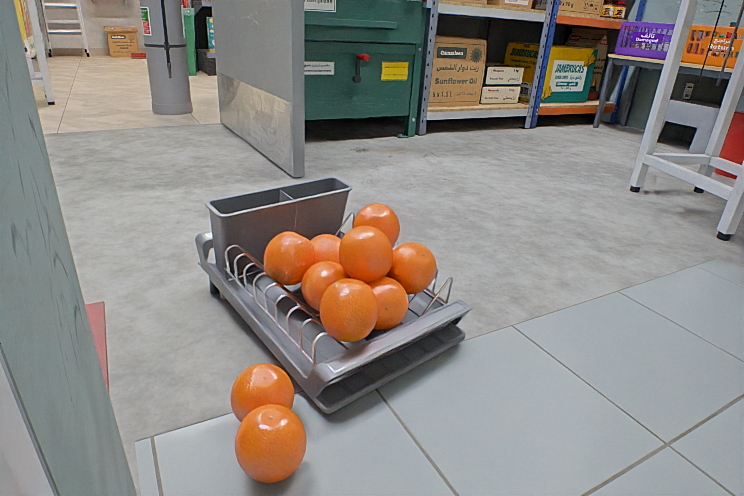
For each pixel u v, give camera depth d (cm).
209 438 57.9
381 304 66.5
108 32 515.1
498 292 93.8
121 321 78.6
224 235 77.0
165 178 146.8
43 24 503.3
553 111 255.1
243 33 169.6
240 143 190.8
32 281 19.6
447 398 66.4
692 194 161.1
